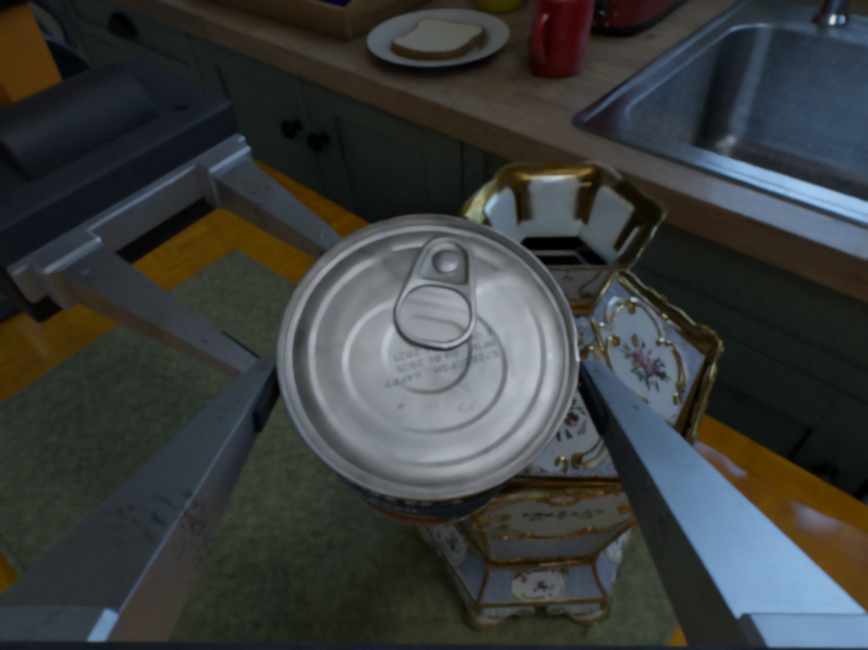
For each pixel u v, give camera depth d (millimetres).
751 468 563
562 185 314
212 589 511
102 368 694
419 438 165
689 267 687
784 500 539
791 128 890
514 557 419
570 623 476
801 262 543
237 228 874
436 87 773
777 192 570
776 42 846
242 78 1128
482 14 883
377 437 165
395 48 821
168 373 683
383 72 814
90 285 237
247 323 731
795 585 96
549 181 314
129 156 261
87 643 66
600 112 698
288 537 539
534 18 734
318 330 177
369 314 179
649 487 125
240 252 828
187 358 697
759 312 658
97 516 111
